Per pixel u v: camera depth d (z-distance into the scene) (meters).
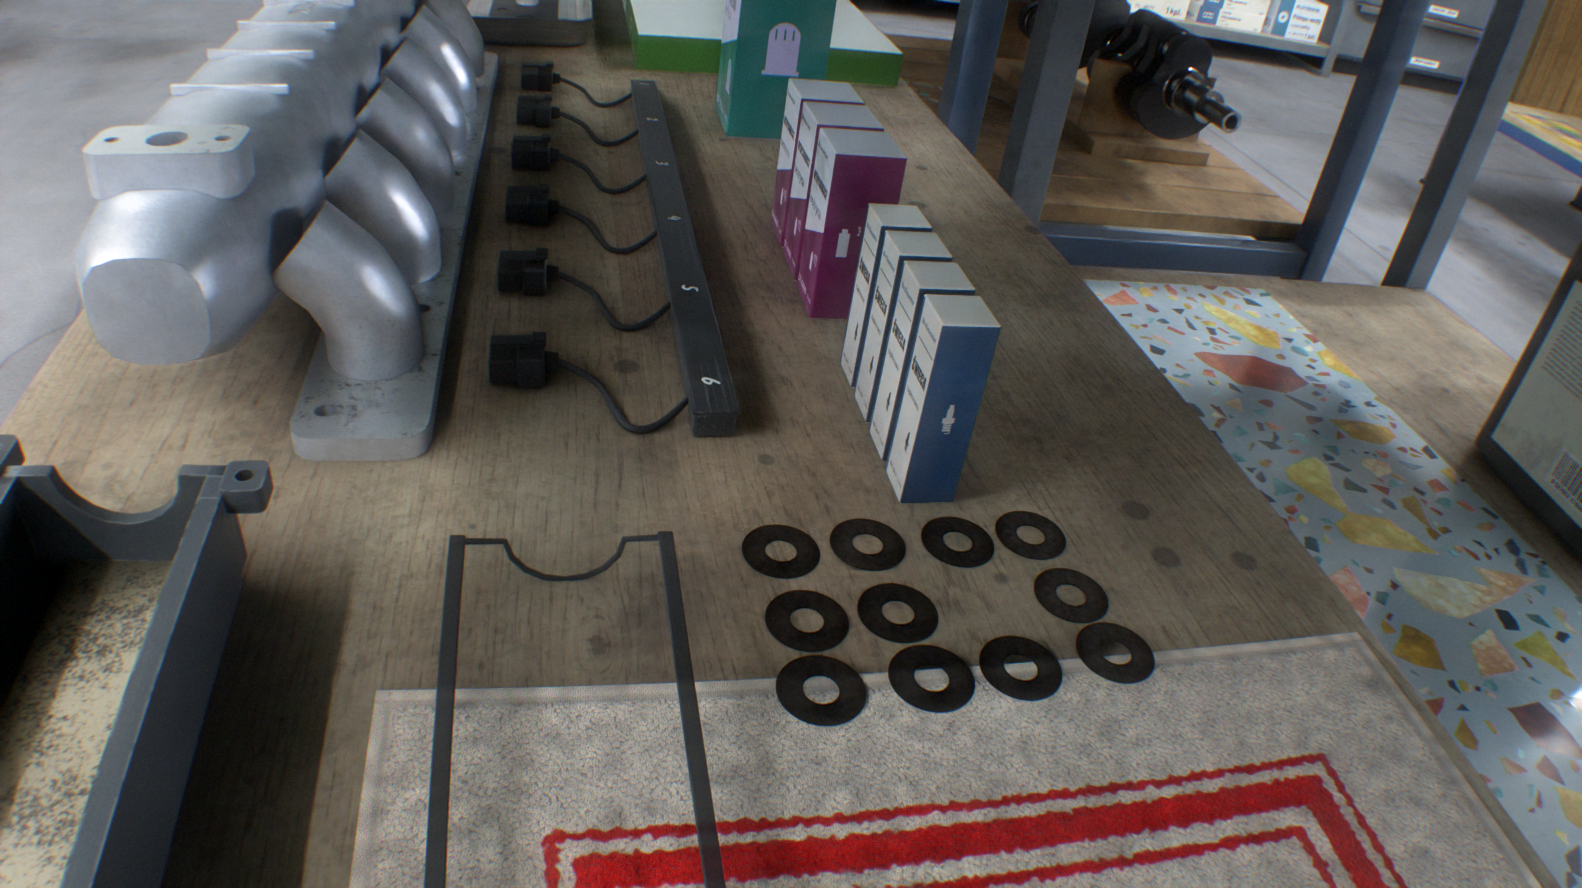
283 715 0.321
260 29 0.557
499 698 0.337
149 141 0.389
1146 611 0.418
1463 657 0.646
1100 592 0.423
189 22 2.185
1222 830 0.325
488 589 0.383
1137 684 0.378
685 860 0.297
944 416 0.432
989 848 0.312
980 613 0.406
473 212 0.650
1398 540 0.751
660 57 0.943
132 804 0.239
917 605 0.405
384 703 0.328
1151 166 1.426
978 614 0.405
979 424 0.518
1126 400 0.557
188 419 0.441
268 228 0.419
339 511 0.406
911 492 0.454
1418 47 3.279
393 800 0.299
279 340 0.503
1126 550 0.449
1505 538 0.771
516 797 0.307
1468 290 1.783
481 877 0.283
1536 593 0.715
